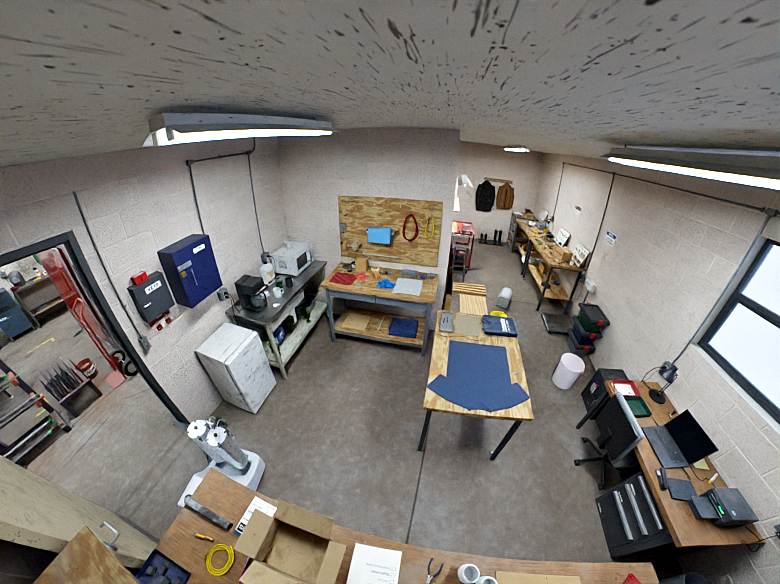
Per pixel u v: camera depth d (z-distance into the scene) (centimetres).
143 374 152.5
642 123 56.8
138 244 142.5
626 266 239.1
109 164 110.8
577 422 212.7
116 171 116.4
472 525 144.2
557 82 44.4
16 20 10.4
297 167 296.2
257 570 63.4
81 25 14.5
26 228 73.7
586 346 281.0
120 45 20.3
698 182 136.1
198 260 180.5
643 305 203.2
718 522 66.6
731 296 111.7
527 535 131.1
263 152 265.0
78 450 149.9
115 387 224.3
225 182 219.9
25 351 239.7
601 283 291.7
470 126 186.7
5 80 16.9
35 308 296.8
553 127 114.8
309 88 67.7
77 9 12.4
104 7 13.5
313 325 337.1
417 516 153.9
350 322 341.2
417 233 296.3
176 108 60.2
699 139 51.9
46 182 79.2
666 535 77.6
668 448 110.9
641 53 22.2
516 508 150.9
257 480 166.1
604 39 22.2
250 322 249.5
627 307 230.0
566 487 157.7
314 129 130.7
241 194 245.9
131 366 242.9
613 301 259.3
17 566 33.4
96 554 39.8
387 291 283.0
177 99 51.5
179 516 81.7
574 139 146.9
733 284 108.6
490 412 157.3
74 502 75.8
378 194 290.7
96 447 158.1
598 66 30.5
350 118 162.4
